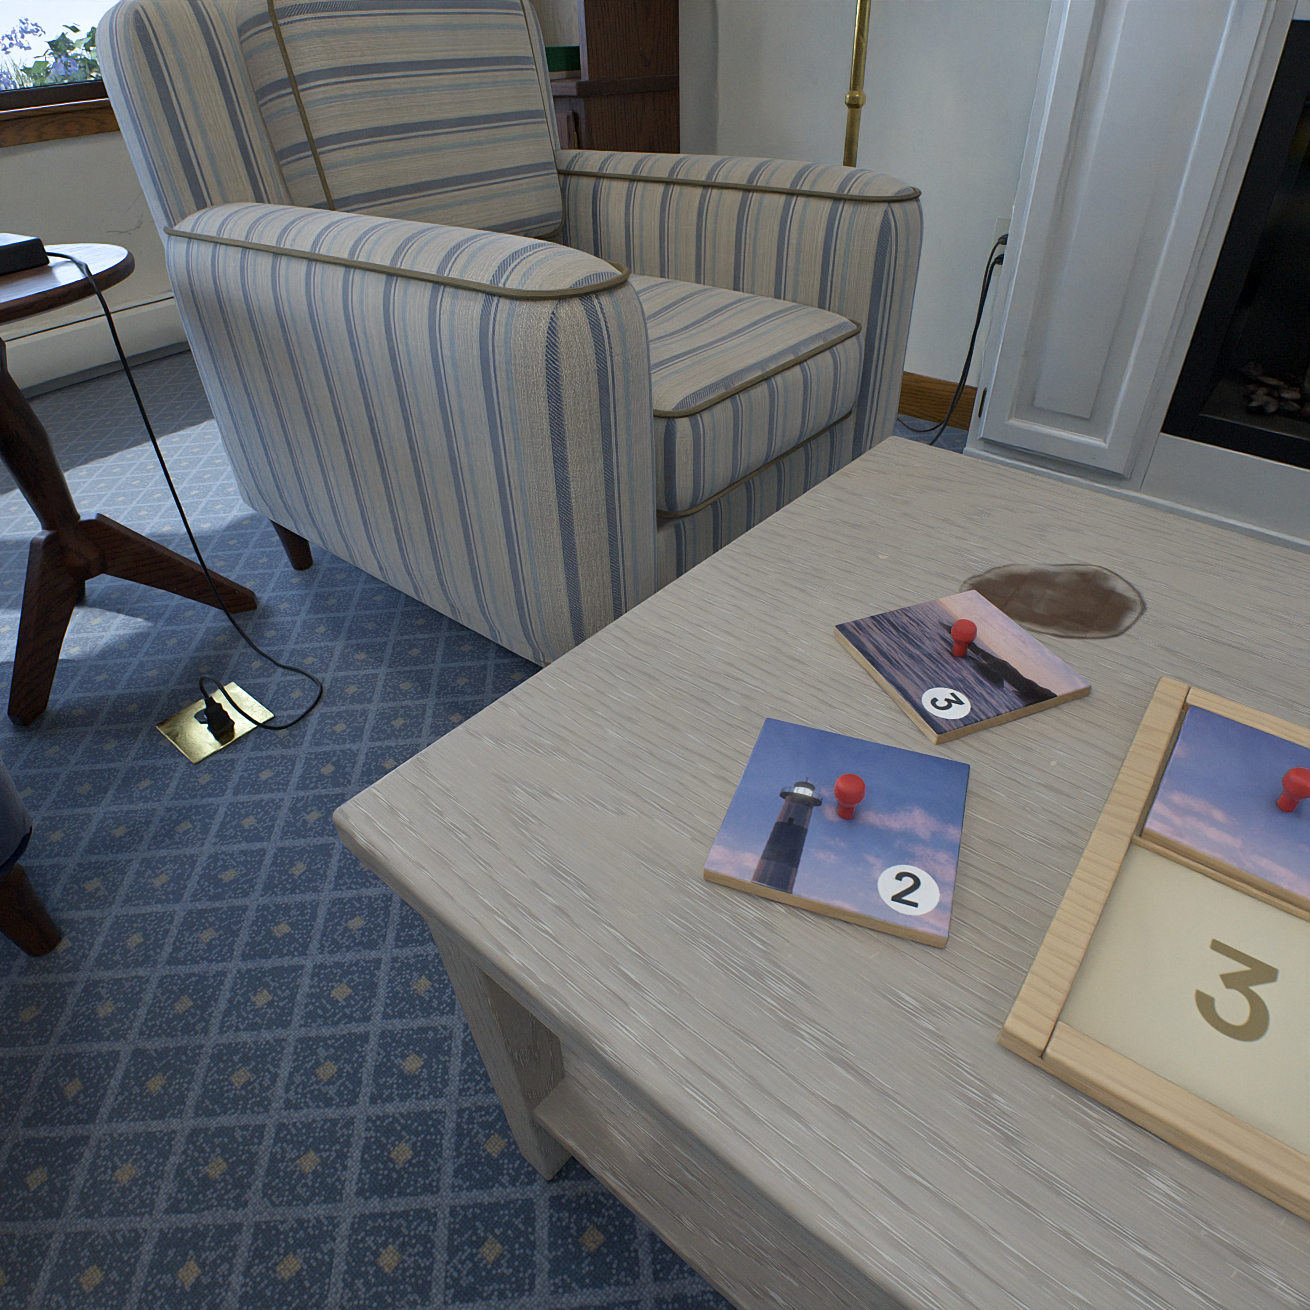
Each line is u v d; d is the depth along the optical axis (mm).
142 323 2389
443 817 398
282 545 1528
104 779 1046
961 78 1538
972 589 545
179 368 2425
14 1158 673
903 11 1540
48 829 978
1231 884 346
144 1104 714
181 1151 682
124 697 1180
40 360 2216
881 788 394
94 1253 617
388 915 876
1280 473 1231
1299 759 394
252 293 960
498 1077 564
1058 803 395
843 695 463
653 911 353
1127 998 308
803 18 1663
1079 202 1214
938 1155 271
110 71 974
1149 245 1185
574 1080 593
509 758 429
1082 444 1390
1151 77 1075
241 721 1128
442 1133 696
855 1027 309
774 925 346
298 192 1084
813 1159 272
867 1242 251
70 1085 727
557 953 338
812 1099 288
